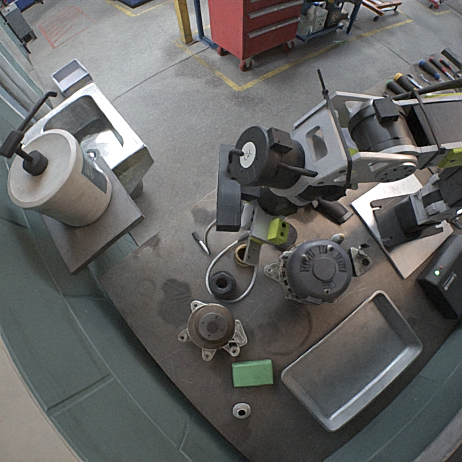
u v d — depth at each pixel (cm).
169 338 53.3
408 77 72.3
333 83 182.6
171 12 209.5
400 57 198.2
